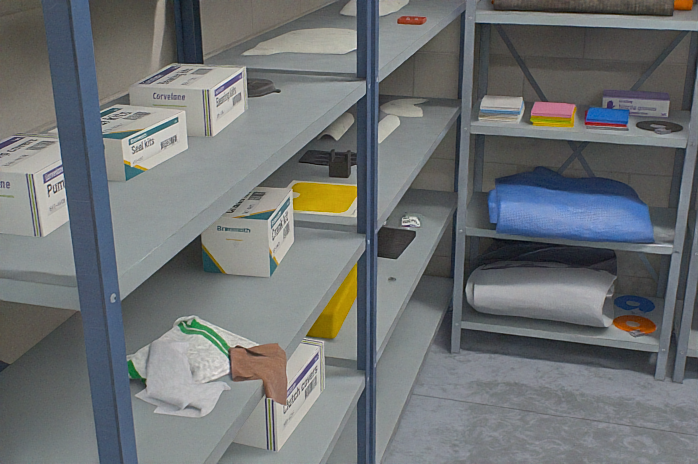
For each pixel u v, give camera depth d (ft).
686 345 11.109
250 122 5.867
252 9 8.981
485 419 10.589
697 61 11.152
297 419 7.274
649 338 11.379
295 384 7.134
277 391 5.537
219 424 4.980
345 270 6.993
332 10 10.658
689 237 11.173
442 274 13.317
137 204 4.418
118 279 3.615
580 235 10.723
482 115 11.004
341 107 6.446
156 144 4.978
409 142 10.182
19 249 3.893
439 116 11.264
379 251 10.458
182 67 6.054
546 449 10.032
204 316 6.197
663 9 9.992
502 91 12.115
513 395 11.072
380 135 10.245
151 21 7.038
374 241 7.787
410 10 10.628
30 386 5.359
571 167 12.225
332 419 7.371
